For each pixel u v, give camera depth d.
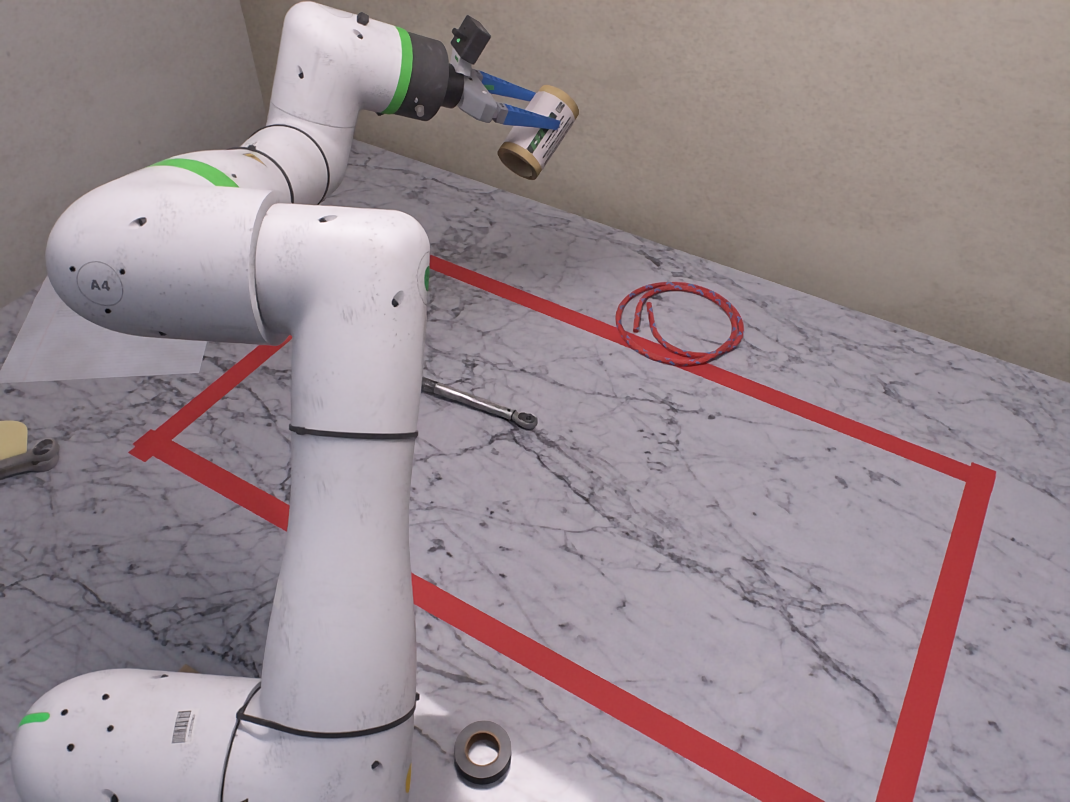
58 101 1.466
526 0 1.415
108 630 0.987
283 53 0.974
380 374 0.635
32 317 1.361
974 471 1.187
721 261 1.559
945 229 1.315
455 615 1.011
